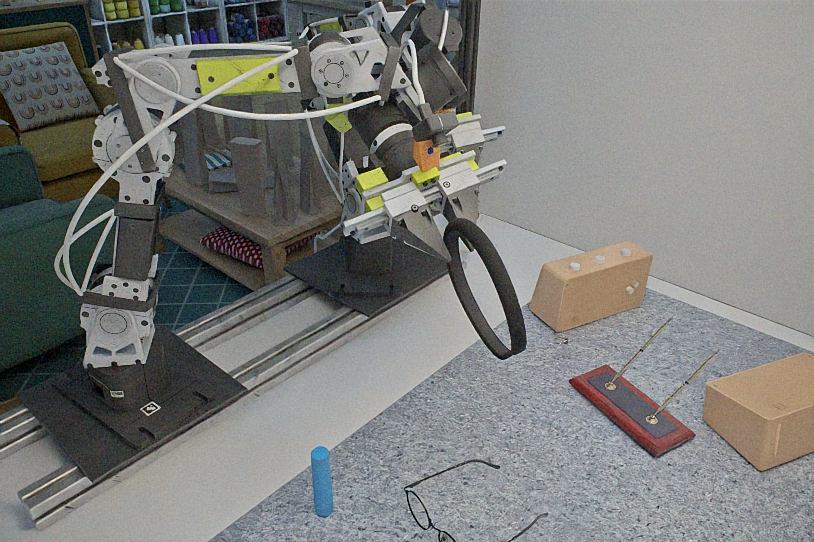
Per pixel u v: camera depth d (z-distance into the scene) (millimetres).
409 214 689
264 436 904
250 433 909
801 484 841
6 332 1913
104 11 5109
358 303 1109
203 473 846
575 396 981
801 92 994
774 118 1033
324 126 1124
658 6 1086
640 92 1163
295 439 900
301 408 953
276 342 1088
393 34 862
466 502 811
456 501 812
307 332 1046
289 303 1171
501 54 1325
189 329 1051
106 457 807
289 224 2262
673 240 1229
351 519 787
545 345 1089
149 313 820
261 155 2204
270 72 681
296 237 2320
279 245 2244
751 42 1013
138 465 843
